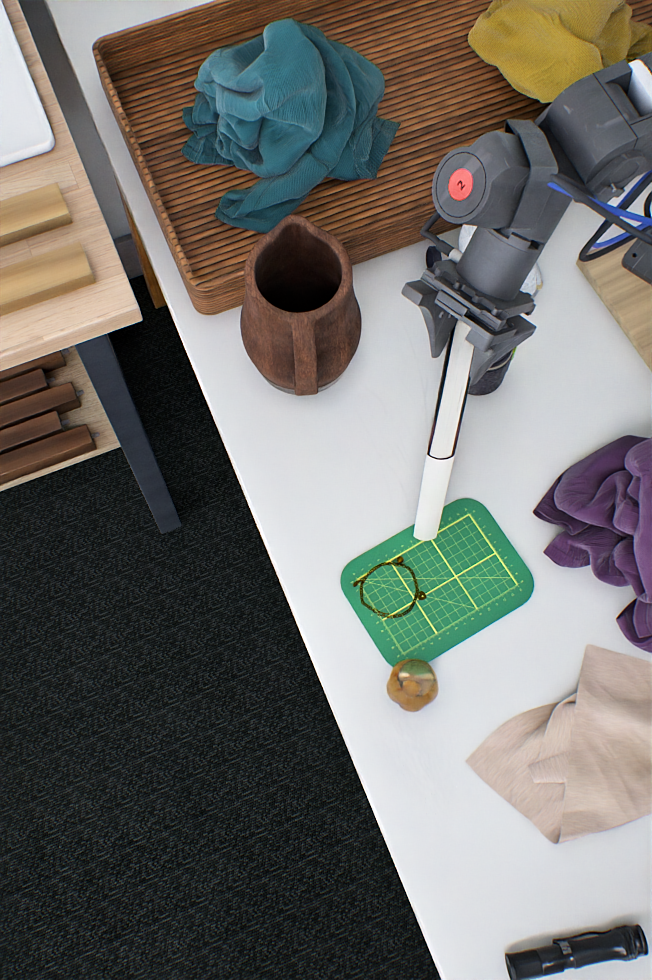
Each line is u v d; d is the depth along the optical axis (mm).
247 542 1997
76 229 1237
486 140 807
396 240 1267
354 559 1149
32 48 1334
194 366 1240
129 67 1381
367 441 1202
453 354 1001
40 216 1220
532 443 1199
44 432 1837
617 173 825
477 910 1025
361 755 1078
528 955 990
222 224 1299
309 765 1851
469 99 1362
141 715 1885
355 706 1096
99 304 1201
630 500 1082
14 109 1296
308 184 1271
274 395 1224
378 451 1198
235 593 1962
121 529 2009
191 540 2000
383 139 1323
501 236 881
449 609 1128
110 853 1802
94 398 1898
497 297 906
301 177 1265
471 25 1405
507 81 1371
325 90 1223
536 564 1148
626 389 1222
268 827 1815
